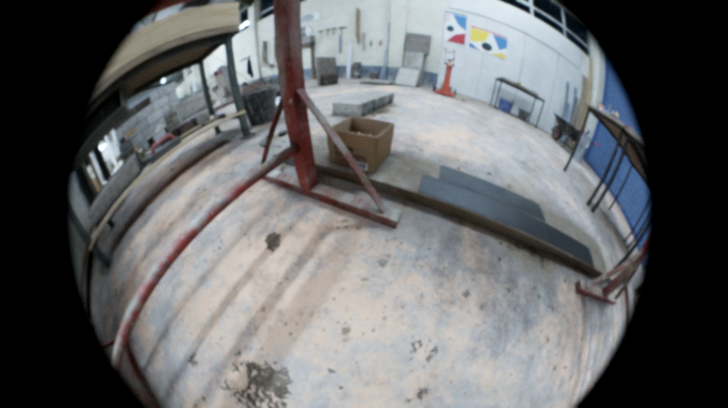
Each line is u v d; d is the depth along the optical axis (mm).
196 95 1135
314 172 472
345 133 475
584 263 250
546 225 379
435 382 188
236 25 415
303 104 334
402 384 193
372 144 462
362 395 181
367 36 3318
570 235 341
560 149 1559
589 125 1342
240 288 304
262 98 941
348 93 1922
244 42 4314
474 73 2886
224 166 670
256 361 205
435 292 314
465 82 3172
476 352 214
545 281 286
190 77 7005
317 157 605
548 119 2391
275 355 221
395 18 2579
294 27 200
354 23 3102
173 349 155
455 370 198
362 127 609
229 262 345
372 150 475
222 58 5187
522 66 2001
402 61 3425
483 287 310
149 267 278
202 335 210
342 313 289
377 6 2511
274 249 381
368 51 3656
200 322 229
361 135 458
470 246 389
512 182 612
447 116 1303
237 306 275
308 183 466
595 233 365
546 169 796
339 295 314
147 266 277
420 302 301
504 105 2579
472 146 847
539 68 1706
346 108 1051
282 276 335
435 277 337
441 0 1781
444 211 464
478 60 2591
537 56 1512
